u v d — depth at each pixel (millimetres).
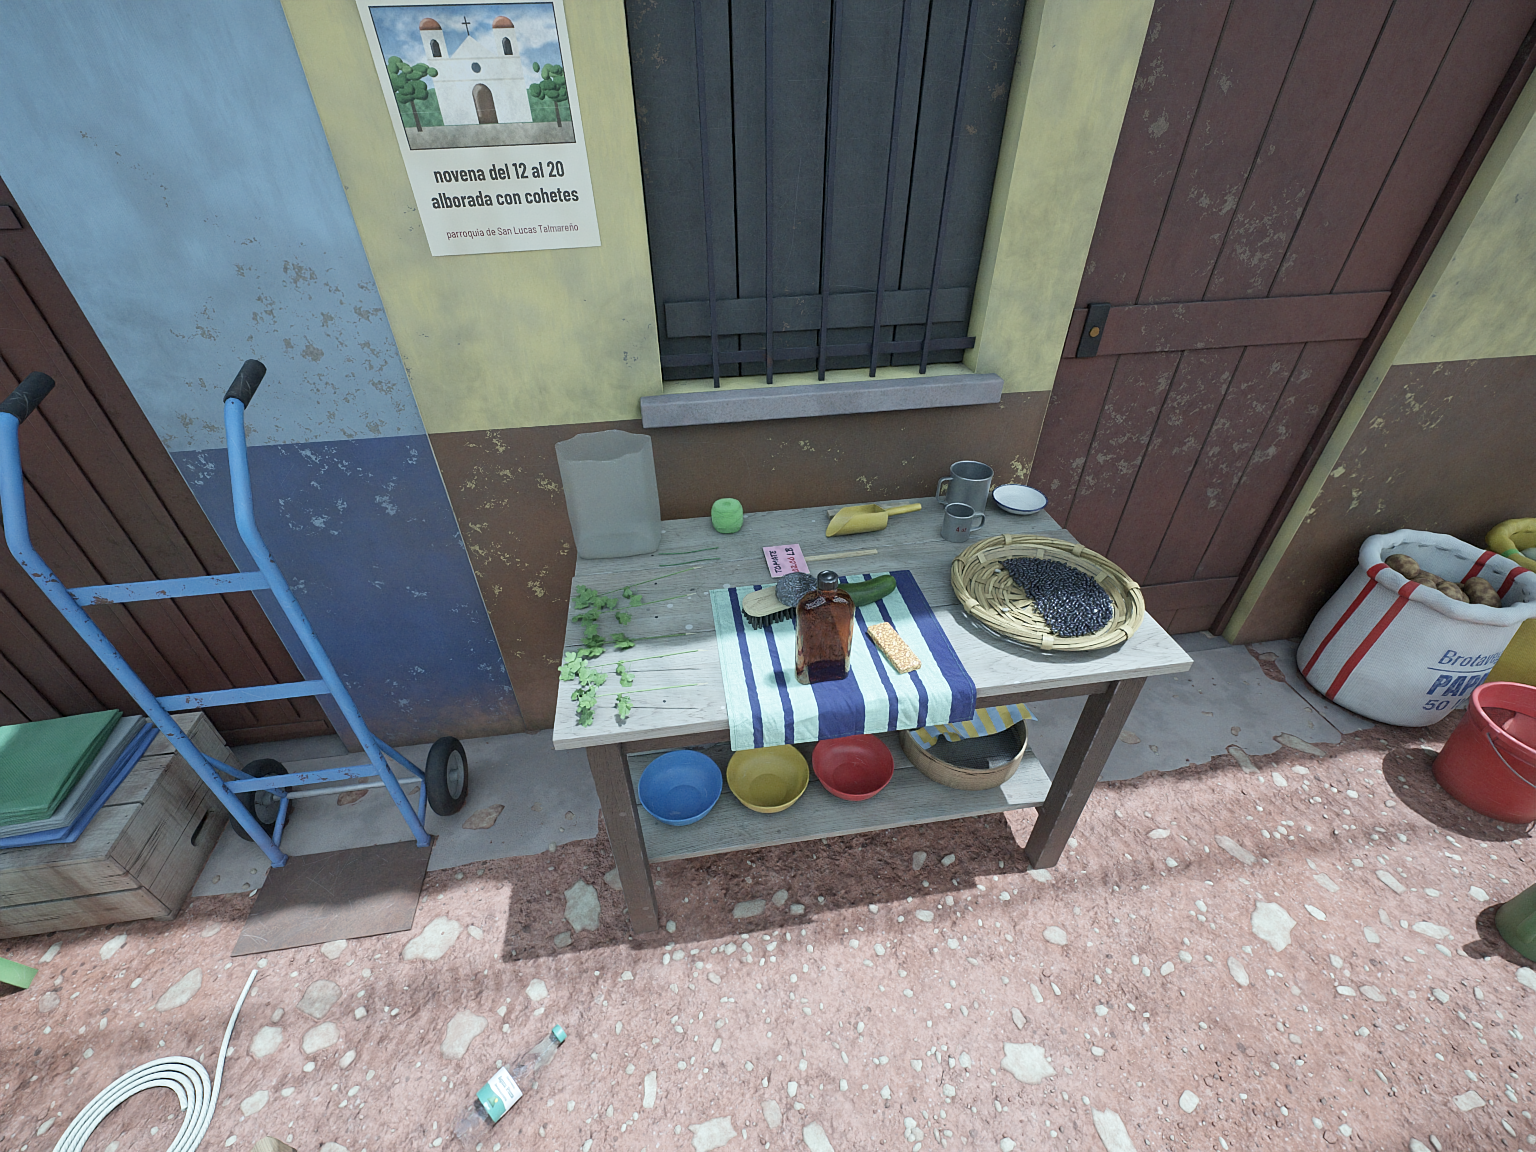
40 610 1572
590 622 1219
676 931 1503
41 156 1033
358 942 1488
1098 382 1633
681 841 1459
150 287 1158
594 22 1039
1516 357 1691
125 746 1559
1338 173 1419
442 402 1353
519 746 1917
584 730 1045
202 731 1676
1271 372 1690
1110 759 1858
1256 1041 1316
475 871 1617
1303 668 2074
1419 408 1743
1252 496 1932
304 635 1235
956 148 1235
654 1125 1222
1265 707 2004
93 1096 1268
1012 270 1366
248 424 1322
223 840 1689
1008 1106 1238
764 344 1451
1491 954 1441
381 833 1700
